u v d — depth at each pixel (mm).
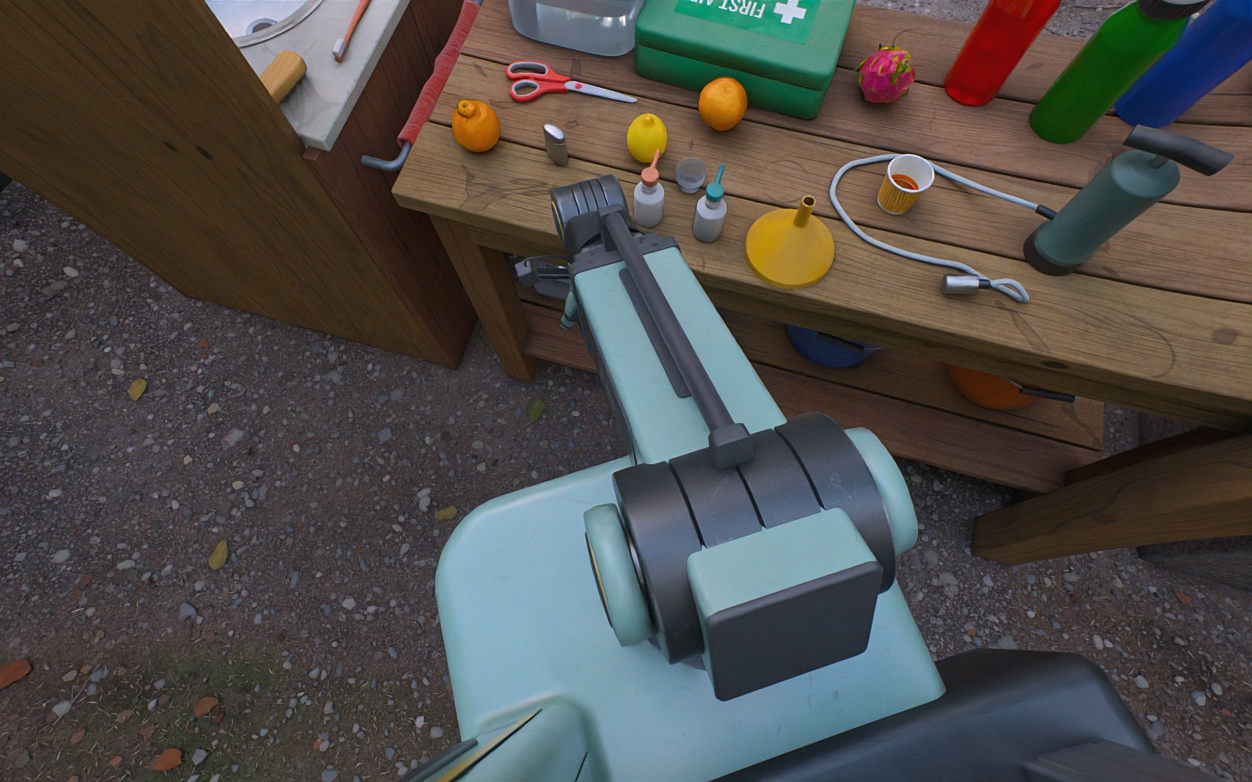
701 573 346
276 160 1028
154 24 826
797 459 379
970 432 1498
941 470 1673
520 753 281
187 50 850
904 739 480
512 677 503
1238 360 912
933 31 1124
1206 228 983
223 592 1580
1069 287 952
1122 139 1041
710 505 364
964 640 1537
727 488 369
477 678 503
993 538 1508
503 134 1055
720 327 482
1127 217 837
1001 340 924
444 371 1772
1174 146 770
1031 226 989
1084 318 935
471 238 1116
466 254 1175
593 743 484
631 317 504
